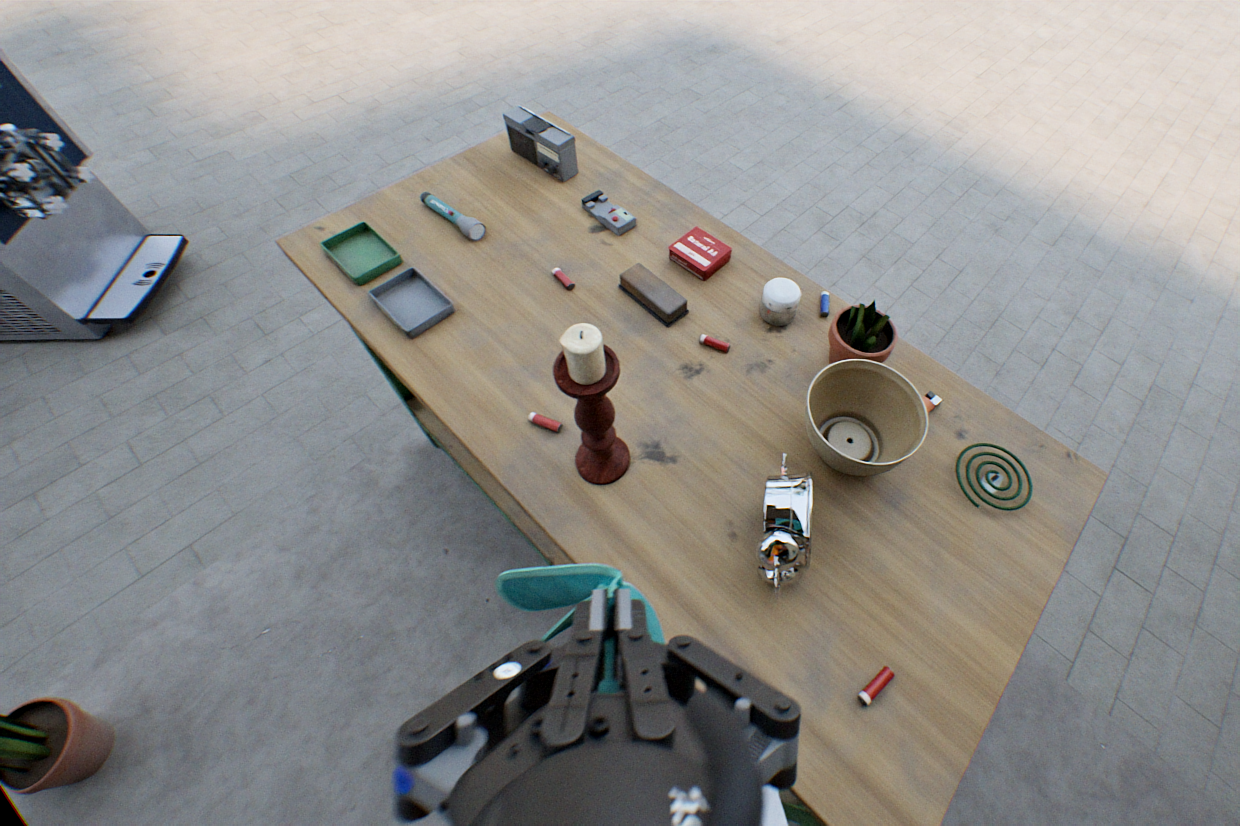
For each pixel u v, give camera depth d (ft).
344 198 7.235
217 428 5.273
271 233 6.789
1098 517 5.335
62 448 5.062
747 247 3.533
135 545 4.625
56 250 5.263
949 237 7.561
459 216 3.404
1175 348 6.663
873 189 8.057
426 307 3.081
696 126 8.683
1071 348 6.556
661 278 3.332
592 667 0.634
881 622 2.294
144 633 4.236
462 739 0.561
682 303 3.087
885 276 7.043
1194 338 6.778
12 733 3.345
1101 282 7.249
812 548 2.456
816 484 2.634
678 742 0.555
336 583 4.527
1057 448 2.830
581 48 9.873
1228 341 6.786
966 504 2.622
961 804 3.955
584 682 0.608
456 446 4.594
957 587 2.396
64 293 5.327
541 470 2.584
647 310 3.167
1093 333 6.718
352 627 4.350
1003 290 7.041
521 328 3.050
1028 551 2.508
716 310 3.215
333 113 8.293
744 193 7.807
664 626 2.234
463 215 3.426
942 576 2.420
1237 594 4.991
